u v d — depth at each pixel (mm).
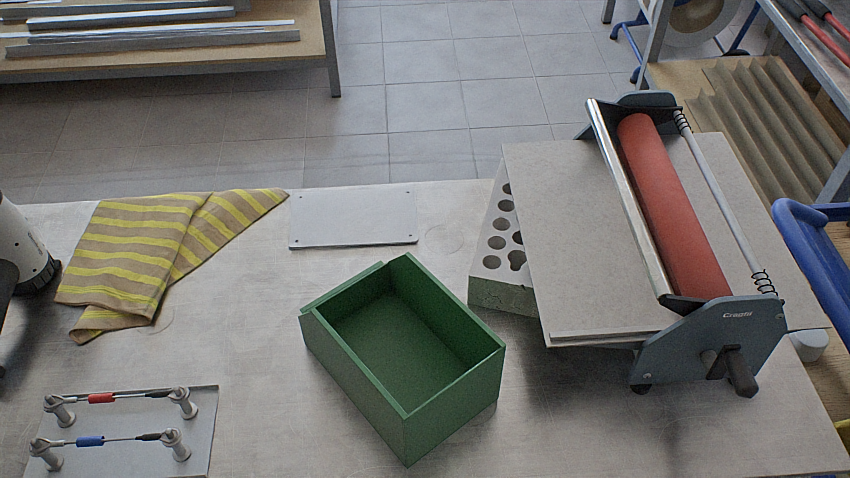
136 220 1092
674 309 780
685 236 859
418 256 1047
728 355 768
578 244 923
